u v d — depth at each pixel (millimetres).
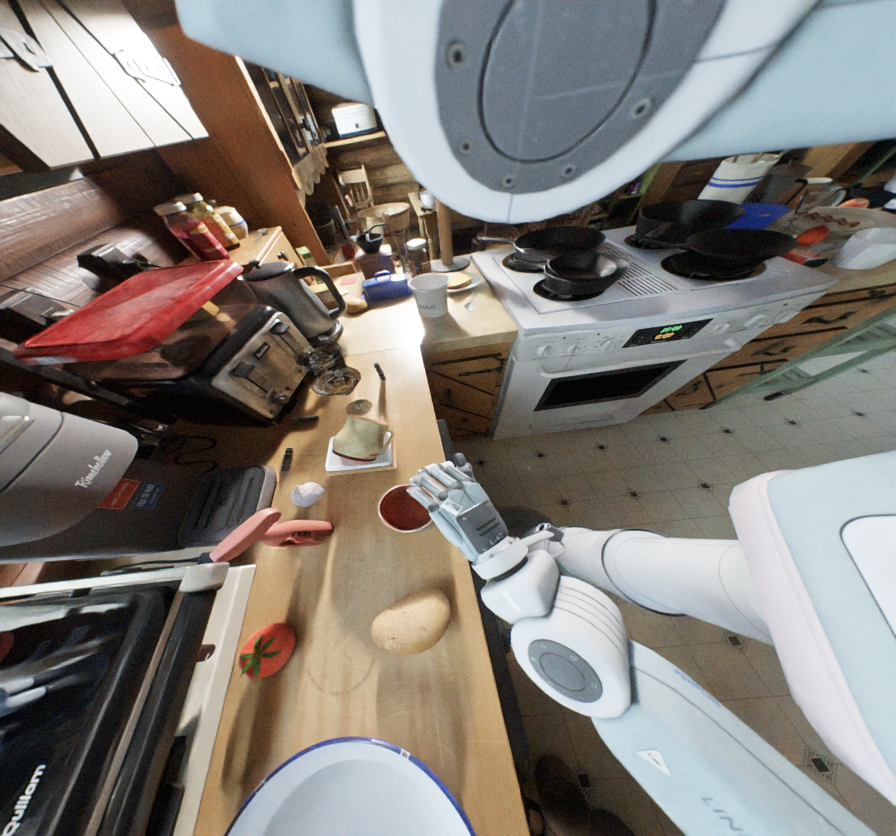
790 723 737
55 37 215
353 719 265
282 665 282
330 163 2321
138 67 287
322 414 538
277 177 763
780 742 720
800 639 115
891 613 93
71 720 201
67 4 230
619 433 1365
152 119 292
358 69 55
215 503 406
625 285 665
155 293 378
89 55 239
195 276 402
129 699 218
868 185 2563
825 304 685
